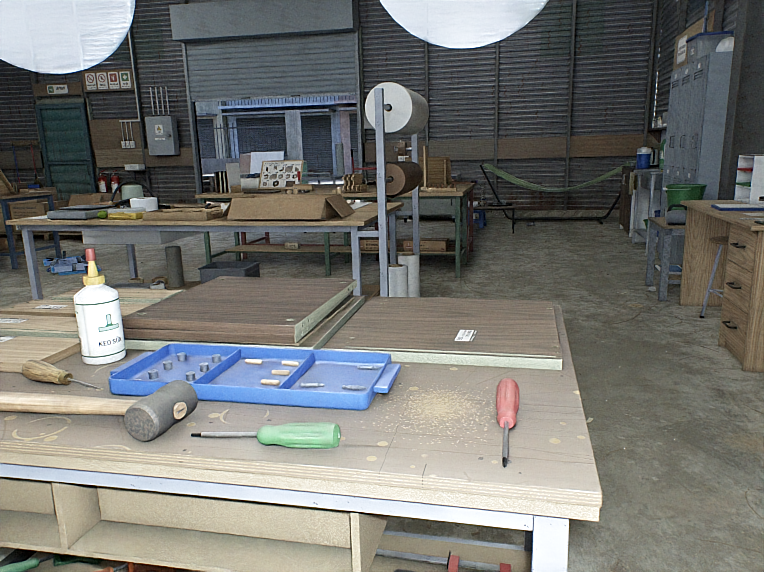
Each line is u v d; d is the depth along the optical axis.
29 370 1.012
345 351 1.049
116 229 3.567
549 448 0.754
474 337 1.137
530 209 9.978
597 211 9.663
